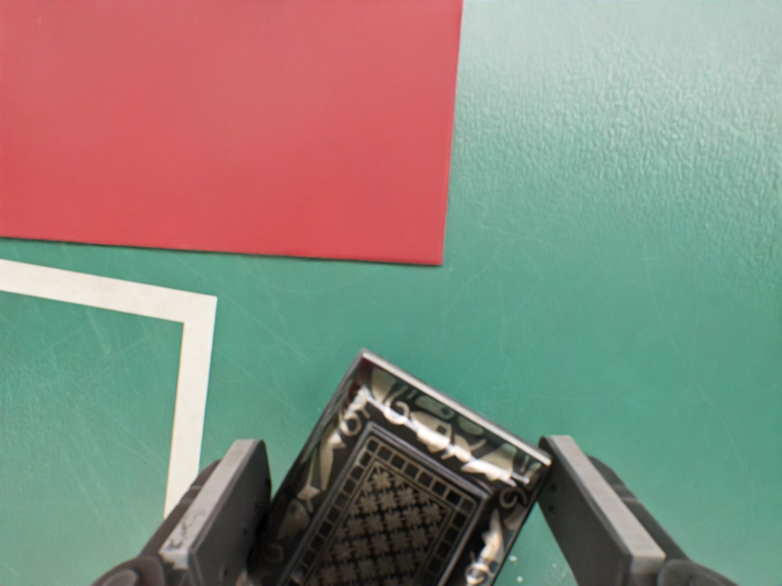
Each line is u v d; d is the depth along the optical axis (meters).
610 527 0.069
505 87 0.131
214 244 0.143
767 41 0.124
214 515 0.075
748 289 0.131
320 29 0.132
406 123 0.133
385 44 0.131
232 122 0.138
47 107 0.143
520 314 0.138
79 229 0.147
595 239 0.134
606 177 0.131
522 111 0.131
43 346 0.155
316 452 0.088
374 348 0.144
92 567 0.164
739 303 0.132
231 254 0.145
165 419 0.154
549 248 0.135
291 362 0.147
